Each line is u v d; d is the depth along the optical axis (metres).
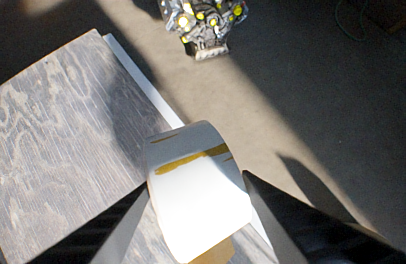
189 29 1.038
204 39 1.225
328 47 1.604
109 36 0.449
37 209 0.294
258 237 0.318
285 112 1.318
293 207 0.070
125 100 0.387
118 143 0.353
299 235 0.051
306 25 1.680
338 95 1.422
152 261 0.288
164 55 1.395
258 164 1.163
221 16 1.093
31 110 0.357
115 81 0.401
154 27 1.490
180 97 1.278
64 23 1.426
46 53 1.304
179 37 1.474
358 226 1.028
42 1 1.504
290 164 1.183
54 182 0.314
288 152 1.211
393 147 1.305
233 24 1.116
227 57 1.445
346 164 1.220
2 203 0.288
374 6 1.725
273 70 1.444
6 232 0.272
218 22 1.117
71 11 1.482
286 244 0.052
